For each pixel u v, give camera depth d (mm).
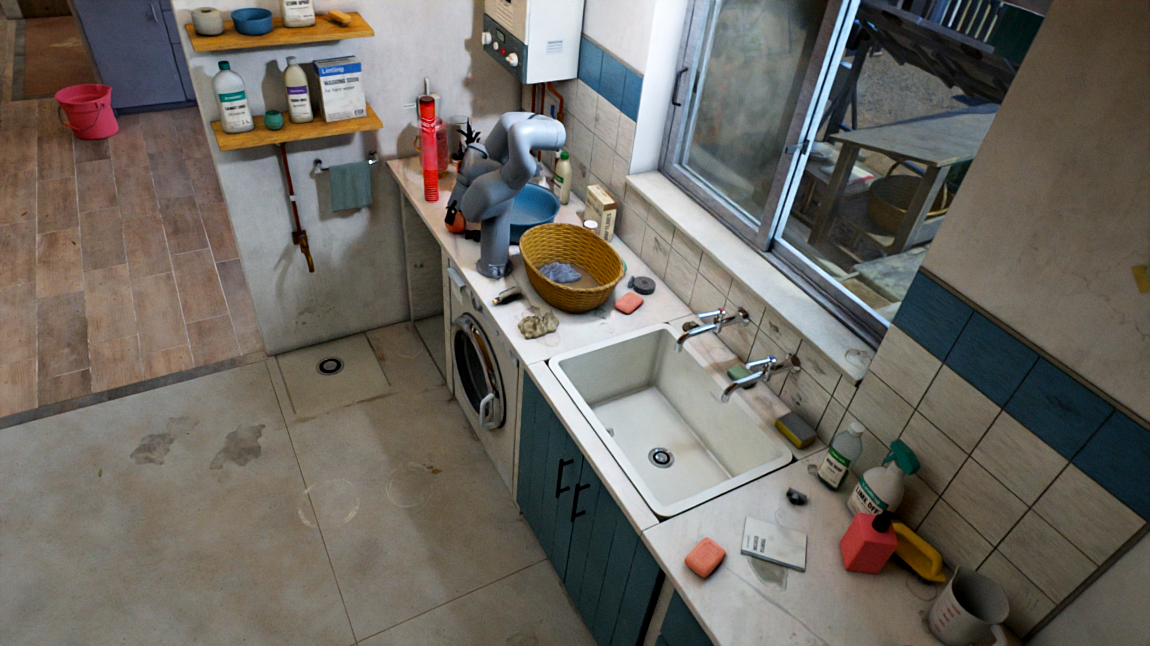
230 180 2658
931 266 1516
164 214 4016
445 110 2909
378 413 3041
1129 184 1155
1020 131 1283
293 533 2576
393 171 2858
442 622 2375
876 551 1588
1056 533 1418
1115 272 1207
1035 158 1273
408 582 2472
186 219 3998
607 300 2341
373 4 2521
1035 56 1229
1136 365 1216
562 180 2699
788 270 2085
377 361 3270
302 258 3009
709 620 1528
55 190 4103
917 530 1733
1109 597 1364
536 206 2677
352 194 2847
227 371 3150
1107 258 1212
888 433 1734
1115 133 1154
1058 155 1238
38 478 2657
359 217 3021
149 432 2861
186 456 2789
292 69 2420
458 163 2707
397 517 2664
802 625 1538
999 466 1490
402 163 2911
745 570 1628
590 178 2699
